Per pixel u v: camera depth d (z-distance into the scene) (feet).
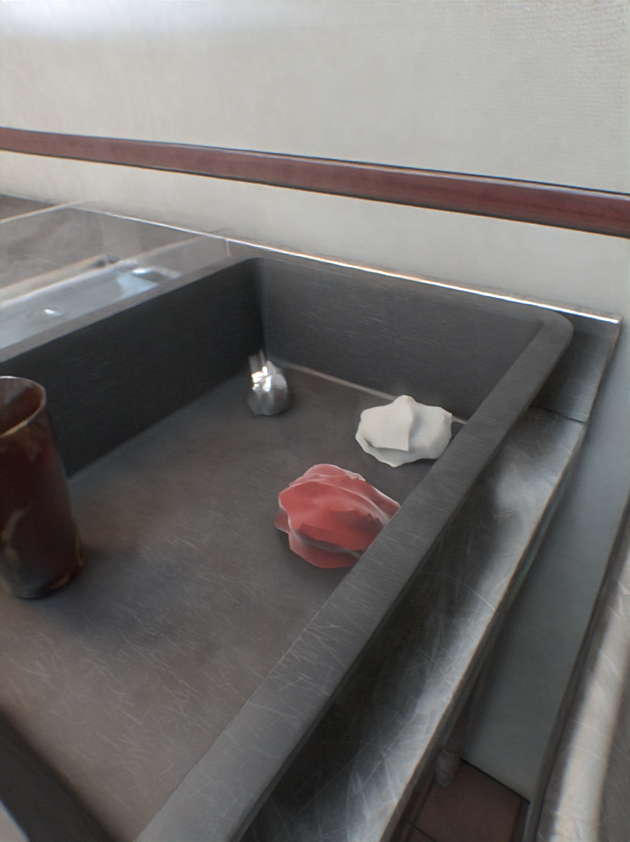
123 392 1.765
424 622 1.263
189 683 1.129
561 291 1.826
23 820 0.602
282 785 0.981
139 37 2.294
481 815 3.345
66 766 0.996
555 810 0.746
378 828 0.923
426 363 1.904
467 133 1.754
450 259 1.992
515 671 2.887
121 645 1.202
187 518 1.526
